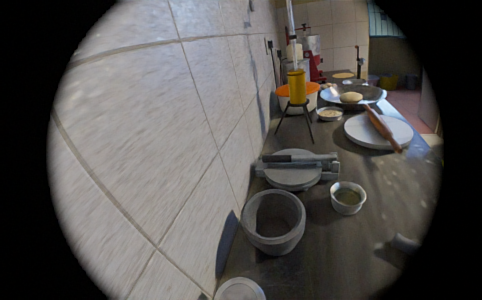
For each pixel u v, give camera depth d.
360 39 1.321
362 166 0.494
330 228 0.367
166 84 0.216
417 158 0.460
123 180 0.159
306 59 1.016
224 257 0.357
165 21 0.208
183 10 0.241
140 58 0.176
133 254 0.162
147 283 0.173
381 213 0.361
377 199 0.393
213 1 0.331
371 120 0.602
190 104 0.264
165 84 0.214
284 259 0.336
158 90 0.203
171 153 0.224
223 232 0.358
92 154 0.132
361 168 0.489
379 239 0.317
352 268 0.289
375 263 0.283
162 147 0.209
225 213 0.369
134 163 0.171
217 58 0.349
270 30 0.999
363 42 1.327
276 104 1.096
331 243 0.339
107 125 0.144
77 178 0.119
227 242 0.374
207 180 0.305
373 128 0.587
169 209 0.217
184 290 0.231
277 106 1.046
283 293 0.285
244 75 0.511
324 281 0.285
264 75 0.780
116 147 0.153
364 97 0.892
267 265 0.333
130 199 0.165
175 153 0.231
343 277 0.281
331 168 0.460
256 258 0.350
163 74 0.210
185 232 0.244
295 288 0.287
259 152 0.658
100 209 0.135
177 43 0.233
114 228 0.146
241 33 0.495
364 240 0.325
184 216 0.244
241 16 0.498
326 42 1.415
